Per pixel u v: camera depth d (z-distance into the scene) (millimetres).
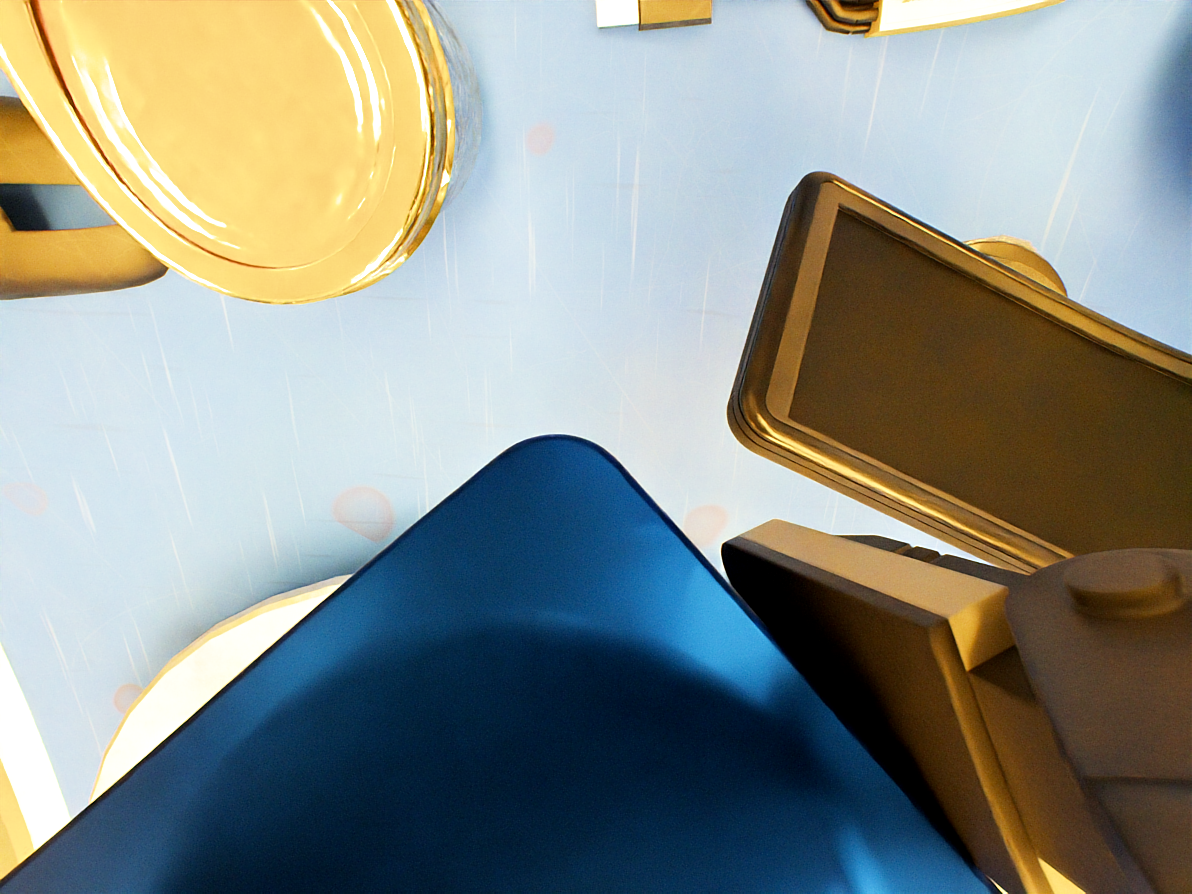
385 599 58
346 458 289
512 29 218
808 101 221
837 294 167
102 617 335
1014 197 230
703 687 55
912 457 154
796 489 282
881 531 287
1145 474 174
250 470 294
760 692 56
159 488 301
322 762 56
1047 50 213
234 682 58
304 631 58
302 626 58
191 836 56
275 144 158
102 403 285
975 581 51
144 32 151
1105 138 222
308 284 170
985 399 168
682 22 210
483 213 242
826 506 284
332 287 170
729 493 284
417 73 149
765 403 145
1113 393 183
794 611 69
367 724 56
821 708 56
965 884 55
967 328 176
